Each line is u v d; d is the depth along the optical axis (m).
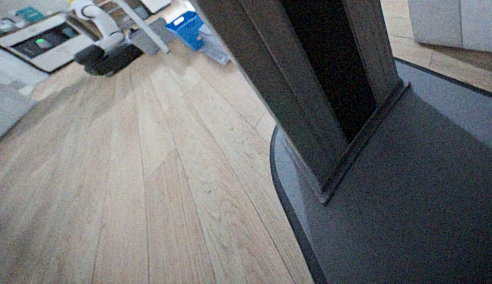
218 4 0.176
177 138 0.867
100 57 1.943
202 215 0.591
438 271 0.241
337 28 0.268
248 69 0.206
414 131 0.330
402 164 0.306
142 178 0.792
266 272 0.458
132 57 2.020
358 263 0.261
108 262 0.633
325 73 0.273
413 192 0.283
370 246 0.266
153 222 0.647
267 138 0.673
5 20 3.106
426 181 0.286
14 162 1.389
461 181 0.278
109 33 2.041
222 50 1.180
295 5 0.223
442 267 0.242
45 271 0.715
